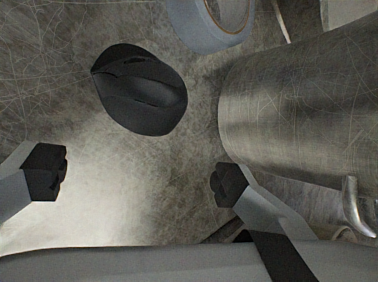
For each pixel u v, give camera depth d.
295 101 0.201
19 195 0.067
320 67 0.189
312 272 0.051
